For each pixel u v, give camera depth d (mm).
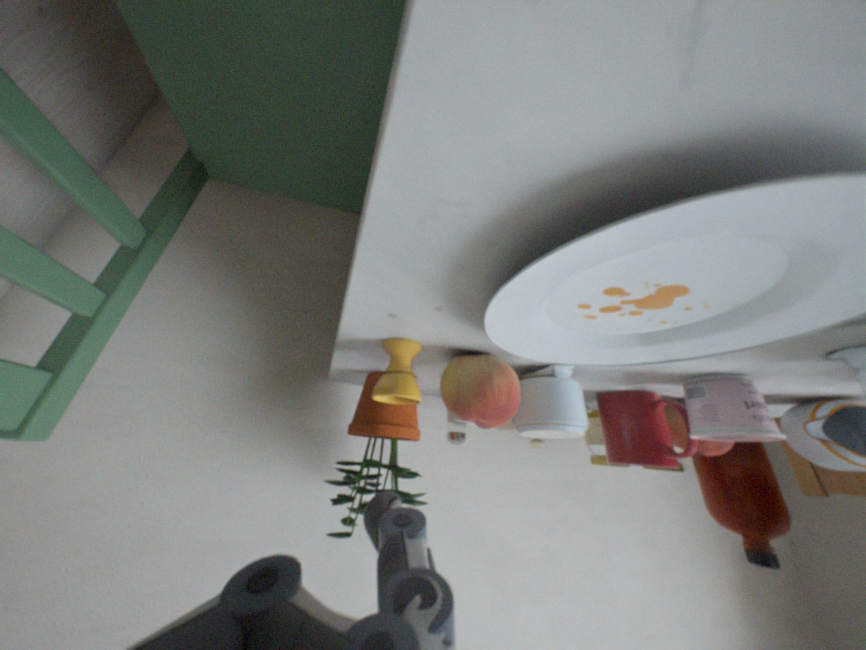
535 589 511
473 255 164
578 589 535
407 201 133
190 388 455
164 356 459
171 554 381
